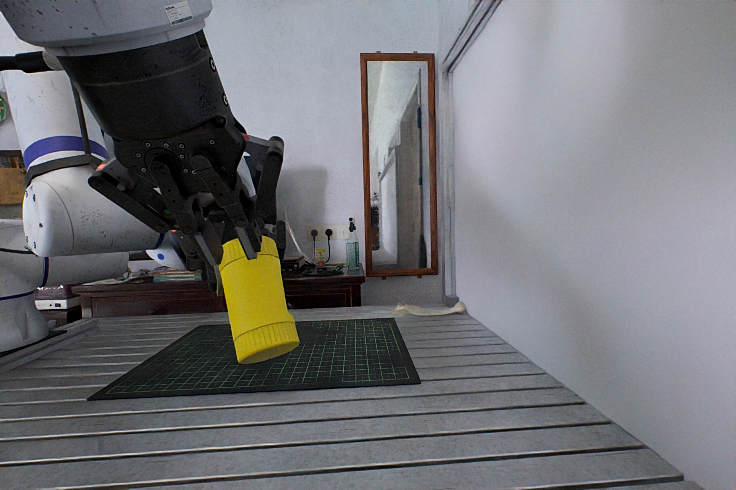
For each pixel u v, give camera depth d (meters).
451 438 0.480
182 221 0.263
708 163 0.367
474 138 1.028
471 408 0.556
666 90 0.412
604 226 0.518
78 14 0.147
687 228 0.391
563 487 0.392
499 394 0.598
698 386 0.384
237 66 1.821
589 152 0.545
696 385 0.386
